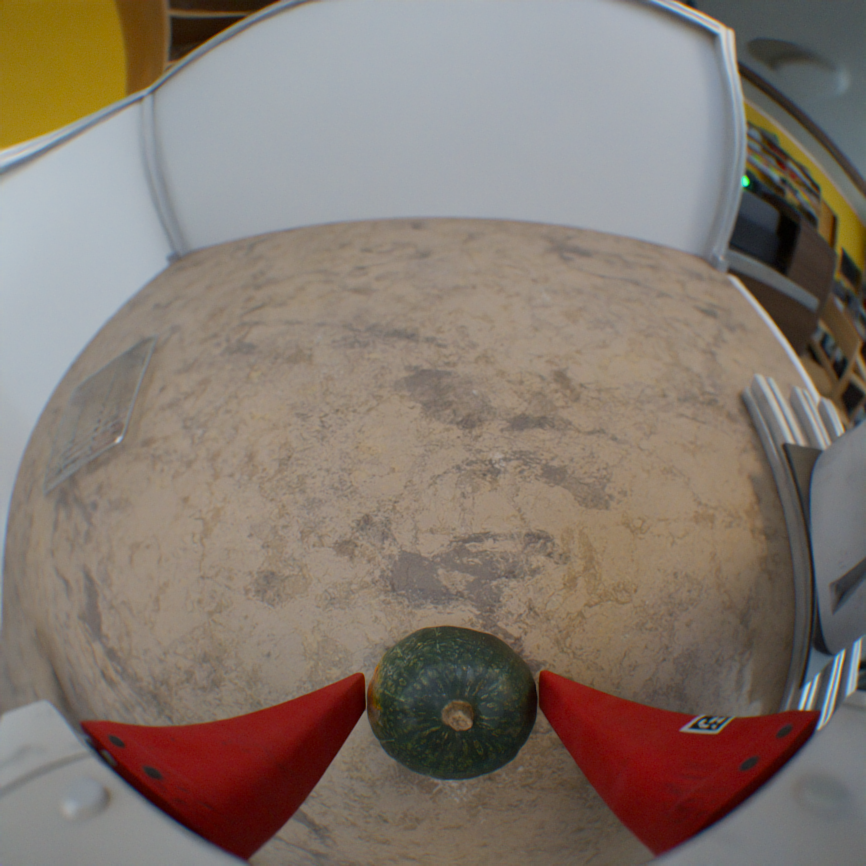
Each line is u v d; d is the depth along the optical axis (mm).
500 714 90
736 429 217
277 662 138
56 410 298
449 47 275
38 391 292
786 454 159
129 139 261
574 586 160
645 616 144
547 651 140
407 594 163
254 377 281
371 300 351
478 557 175
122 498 201
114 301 481
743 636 120
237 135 408
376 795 92
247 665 135
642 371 262
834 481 106
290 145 442
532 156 424
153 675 116
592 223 494
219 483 210
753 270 501
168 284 509
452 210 532
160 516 192
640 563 163
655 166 370
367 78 334
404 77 333
